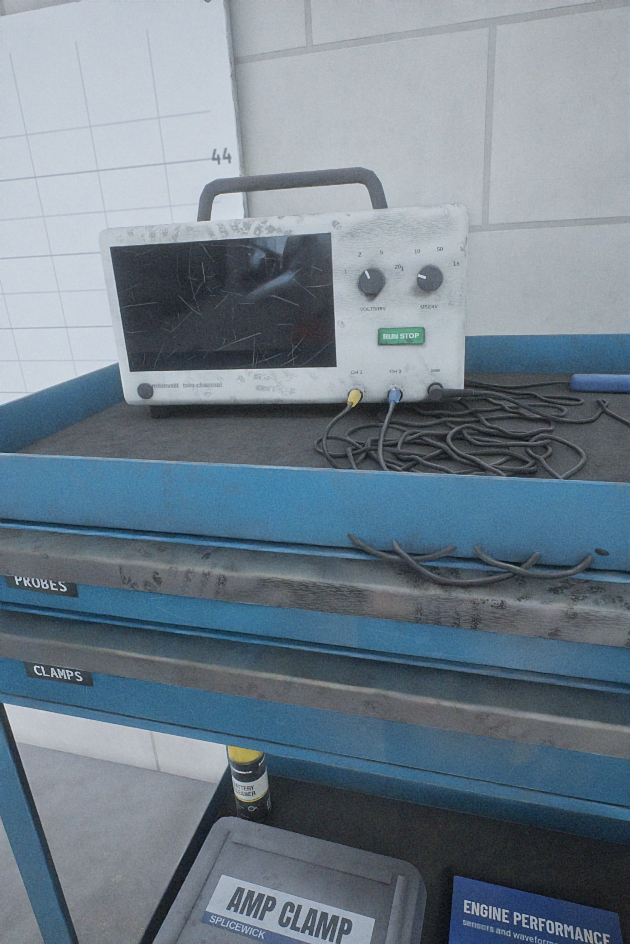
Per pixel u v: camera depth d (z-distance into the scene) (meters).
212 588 0.351
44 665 0.459
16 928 0.982
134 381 0.587
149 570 0.359
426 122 0.690
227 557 0.359
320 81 0.704
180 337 0.563
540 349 0.693
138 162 0.781
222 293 0.542
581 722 0.317
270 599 0.342
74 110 0.779
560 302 0.721
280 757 1.058
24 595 0.437
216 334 0.556
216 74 0.717
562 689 0.339
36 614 0.440
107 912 0.997
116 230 0.542
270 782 1.058
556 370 0.697
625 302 0.702
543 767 0.367
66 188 0.822
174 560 0.359
